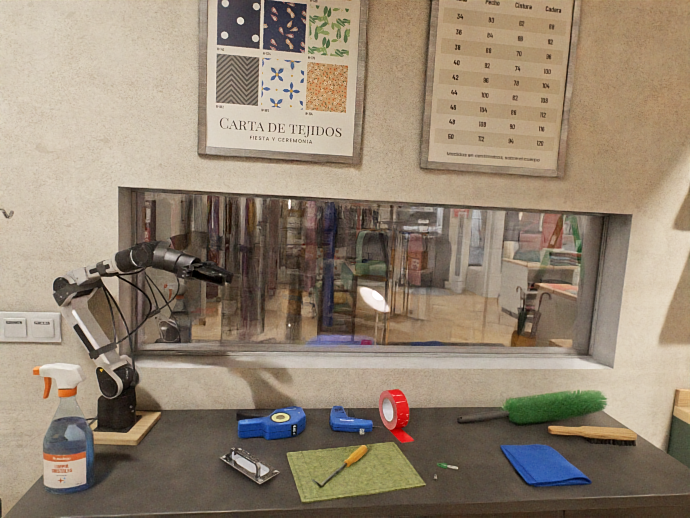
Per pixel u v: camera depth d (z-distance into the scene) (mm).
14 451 1283
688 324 1515
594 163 1401
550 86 1346
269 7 1219
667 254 1473
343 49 1257
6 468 1286
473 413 1400
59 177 1211
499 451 1184
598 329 1577
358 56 1258
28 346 1253
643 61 1381
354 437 1217
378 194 1327
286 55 1239
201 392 1331
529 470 1079
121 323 1297
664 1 1366
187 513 893
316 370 1368
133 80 1205
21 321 1226
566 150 1385
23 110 1180
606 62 1367
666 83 1400
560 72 1344
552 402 1354
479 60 1309
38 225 1218
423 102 1311
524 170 1361
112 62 1193
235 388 1343
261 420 1196
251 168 1271
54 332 1249
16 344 1249
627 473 1112
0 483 1289
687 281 1494
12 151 1188
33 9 1154
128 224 1324
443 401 1435
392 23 1272
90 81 1192
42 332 1241
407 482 1022
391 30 1274
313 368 1366
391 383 1405
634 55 1375
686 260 1484
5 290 1228
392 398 1248
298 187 1295
